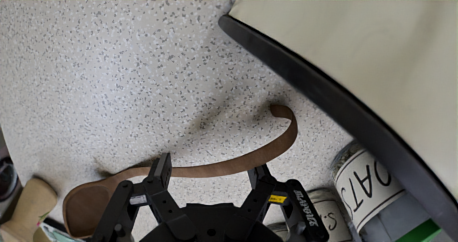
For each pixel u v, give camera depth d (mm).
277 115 189
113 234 91
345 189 201
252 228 100
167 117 194
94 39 144
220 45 156
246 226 94
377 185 161
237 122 199
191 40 153
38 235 1927
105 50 151
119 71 164
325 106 58
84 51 149
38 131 197
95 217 227
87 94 174
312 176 254
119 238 95
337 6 54
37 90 165
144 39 149
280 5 74
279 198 138
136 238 359
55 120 189
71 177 248
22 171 247
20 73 150
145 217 304
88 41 145
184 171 179
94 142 209
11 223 170
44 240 1938
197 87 177
